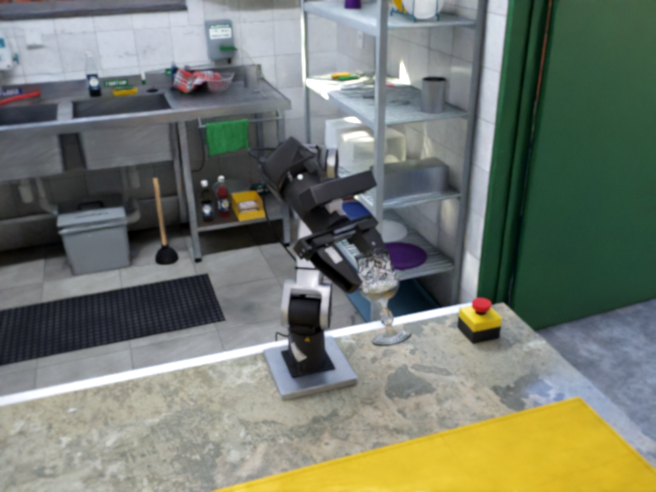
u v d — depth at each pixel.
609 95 2.539
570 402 1.193
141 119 3.164
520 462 1.063
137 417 1.176
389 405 1.194
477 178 2.675
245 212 3.711
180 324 3.076
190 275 3.514
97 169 3.626
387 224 3.339
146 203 3.925
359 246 0.938
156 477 1.047
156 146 3.338
